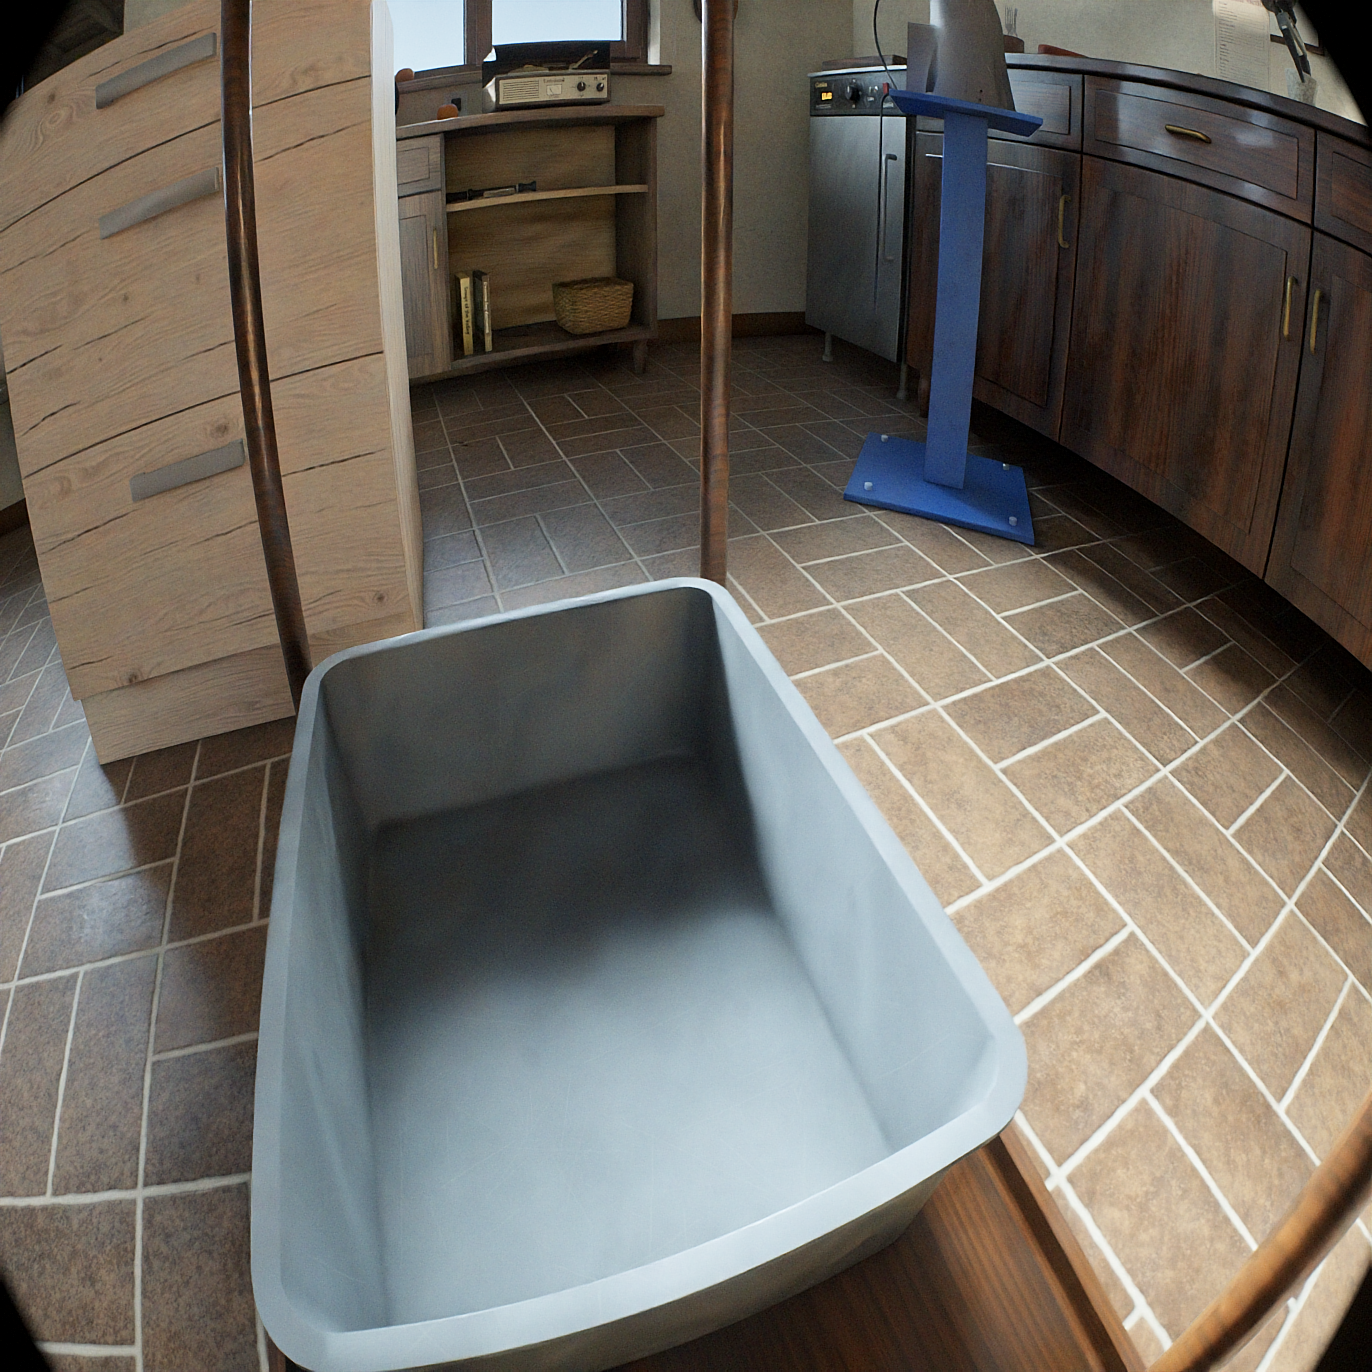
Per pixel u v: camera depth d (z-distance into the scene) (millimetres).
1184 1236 444
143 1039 579
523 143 2249
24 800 821
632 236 2365
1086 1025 625
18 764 885
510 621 628
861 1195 278
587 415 2052
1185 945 678
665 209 2575
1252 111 841
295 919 388
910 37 1262
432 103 2080
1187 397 1192
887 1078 424
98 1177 455
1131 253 1237
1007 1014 340
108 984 618
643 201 2221
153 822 817
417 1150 418
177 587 839
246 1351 390
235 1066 581
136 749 917
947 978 368
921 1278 362
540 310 2525
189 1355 371
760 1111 449
